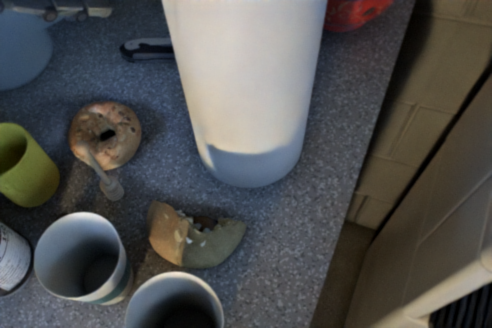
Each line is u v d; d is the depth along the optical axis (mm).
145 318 395
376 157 1021
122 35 603
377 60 522
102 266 474
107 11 455
